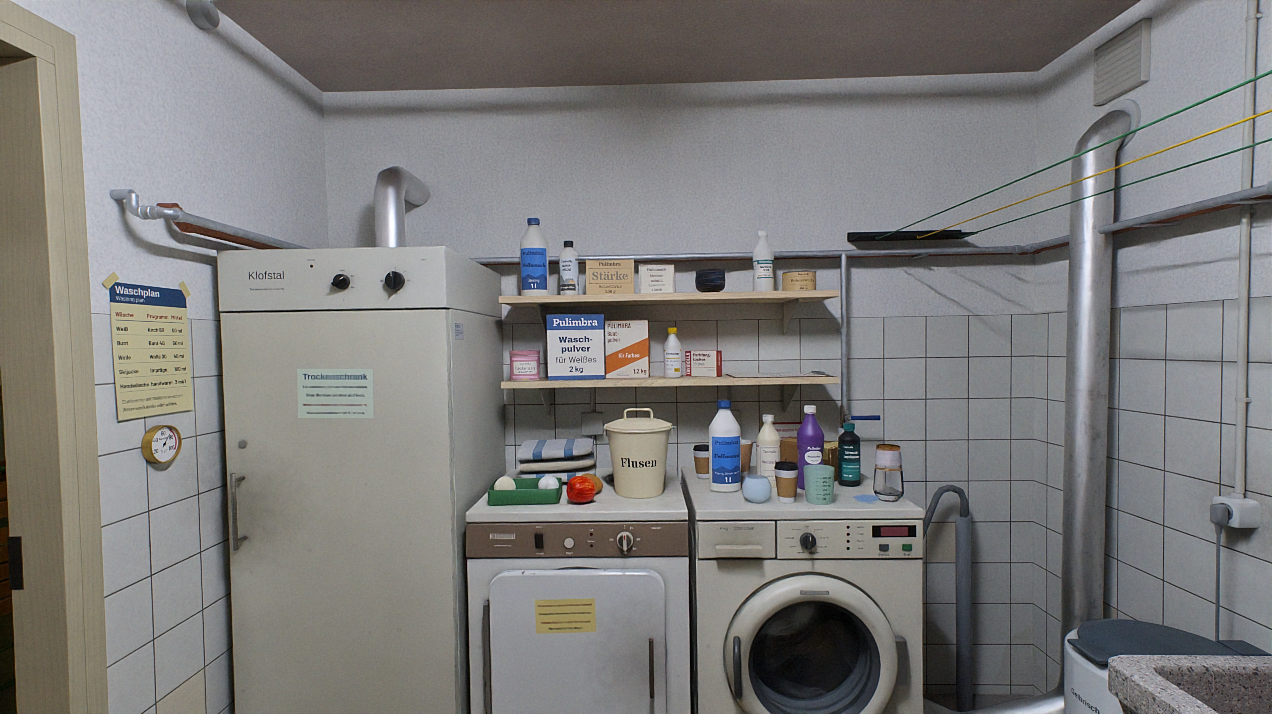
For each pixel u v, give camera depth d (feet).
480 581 5.197
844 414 6.671
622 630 5.069
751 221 6.923
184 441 4.802
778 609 5.005
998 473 6.959
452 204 7.001
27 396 3.768
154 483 4.506
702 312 6.975
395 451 5.057
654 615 5.057
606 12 5.404
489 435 6.341
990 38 6.017
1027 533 6.976
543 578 5.069
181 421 4.774
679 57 6.271
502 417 6.944
